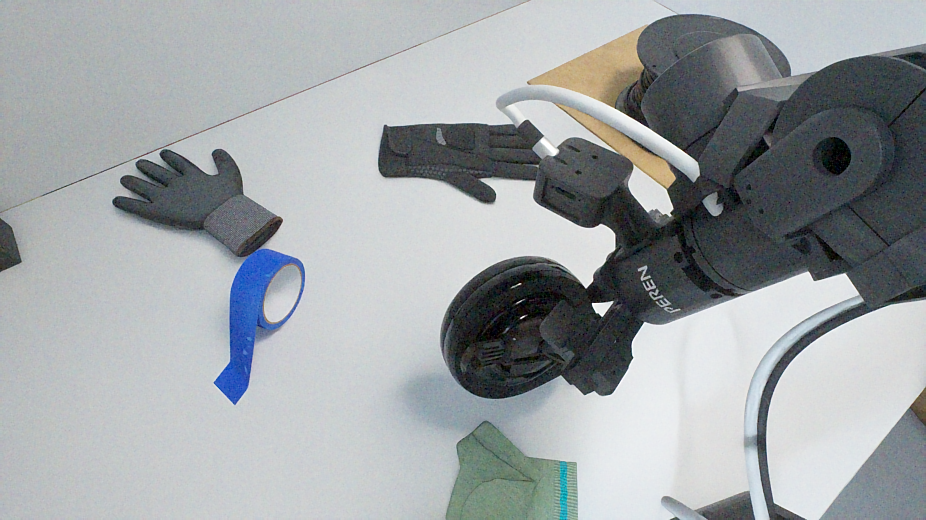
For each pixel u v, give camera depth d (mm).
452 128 668
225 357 500
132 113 619
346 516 420
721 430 466
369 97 742
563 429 464
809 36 739
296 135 691
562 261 575
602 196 261
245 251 555
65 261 564
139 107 619
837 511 1174
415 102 737
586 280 560
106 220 599
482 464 430
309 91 748
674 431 465
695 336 522
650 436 462
